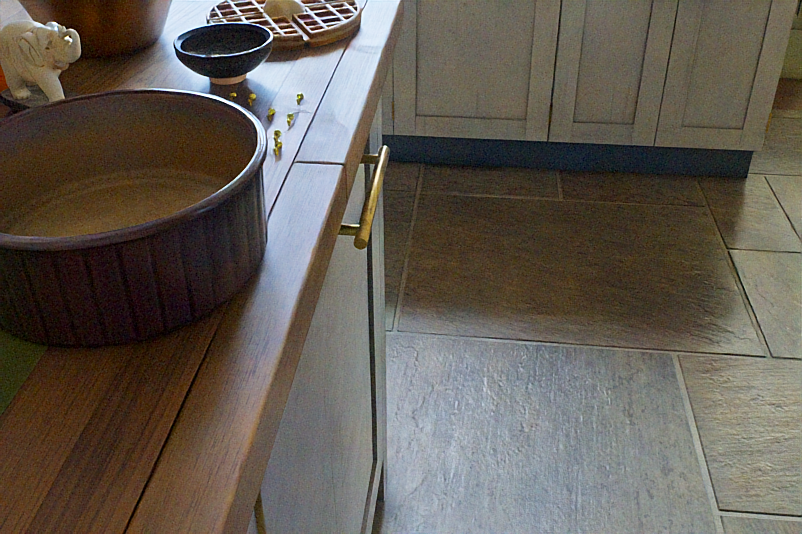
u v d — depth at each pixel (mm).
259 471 402
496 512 1404
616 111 2283
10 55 648
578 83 2256
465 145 2462
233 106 535
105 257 409
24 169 544
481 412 1609
